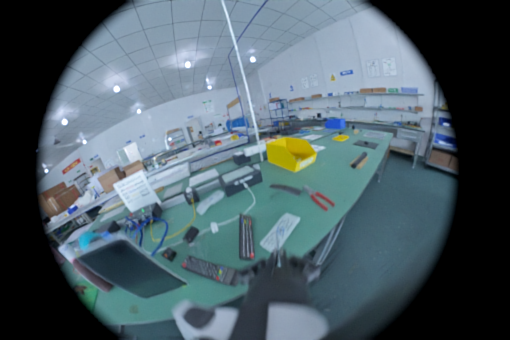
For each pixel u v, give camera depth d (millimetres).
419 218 528
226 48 2601
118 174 1734
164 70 2654
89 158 4204
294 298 66
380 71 1263
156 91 3853
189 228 452
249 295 83
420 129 829
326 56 2164
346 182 475
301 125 4429
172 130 6522
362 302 341
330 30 1542
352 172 526
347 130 1364
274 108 4872
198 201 627
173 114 6308
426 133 899
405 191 889
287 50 3056
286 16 1383
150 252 344
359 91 1983
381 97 1557
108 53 856
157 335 299
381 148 665
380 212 878
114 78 1637
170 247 355
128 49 1113
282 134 1728
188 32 1487
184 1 677
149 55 1665
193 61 2826
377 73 1347
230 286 230
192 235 392
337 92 2414
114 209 749
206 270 262
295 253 280
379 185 1206
